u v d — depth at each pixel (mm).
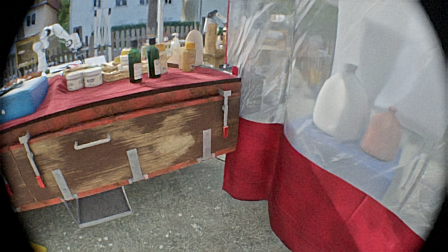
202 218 1129
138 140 667
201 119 790
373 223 522
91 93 611
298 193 796
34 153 434
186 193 1308
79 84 654
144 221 1053
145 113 643
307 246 794
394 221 448
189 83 719
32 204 471
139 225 1020
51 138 466
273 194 1036
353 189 589
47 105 498
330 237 686
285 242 925
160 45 802
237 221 1123
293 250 883
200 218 1128
